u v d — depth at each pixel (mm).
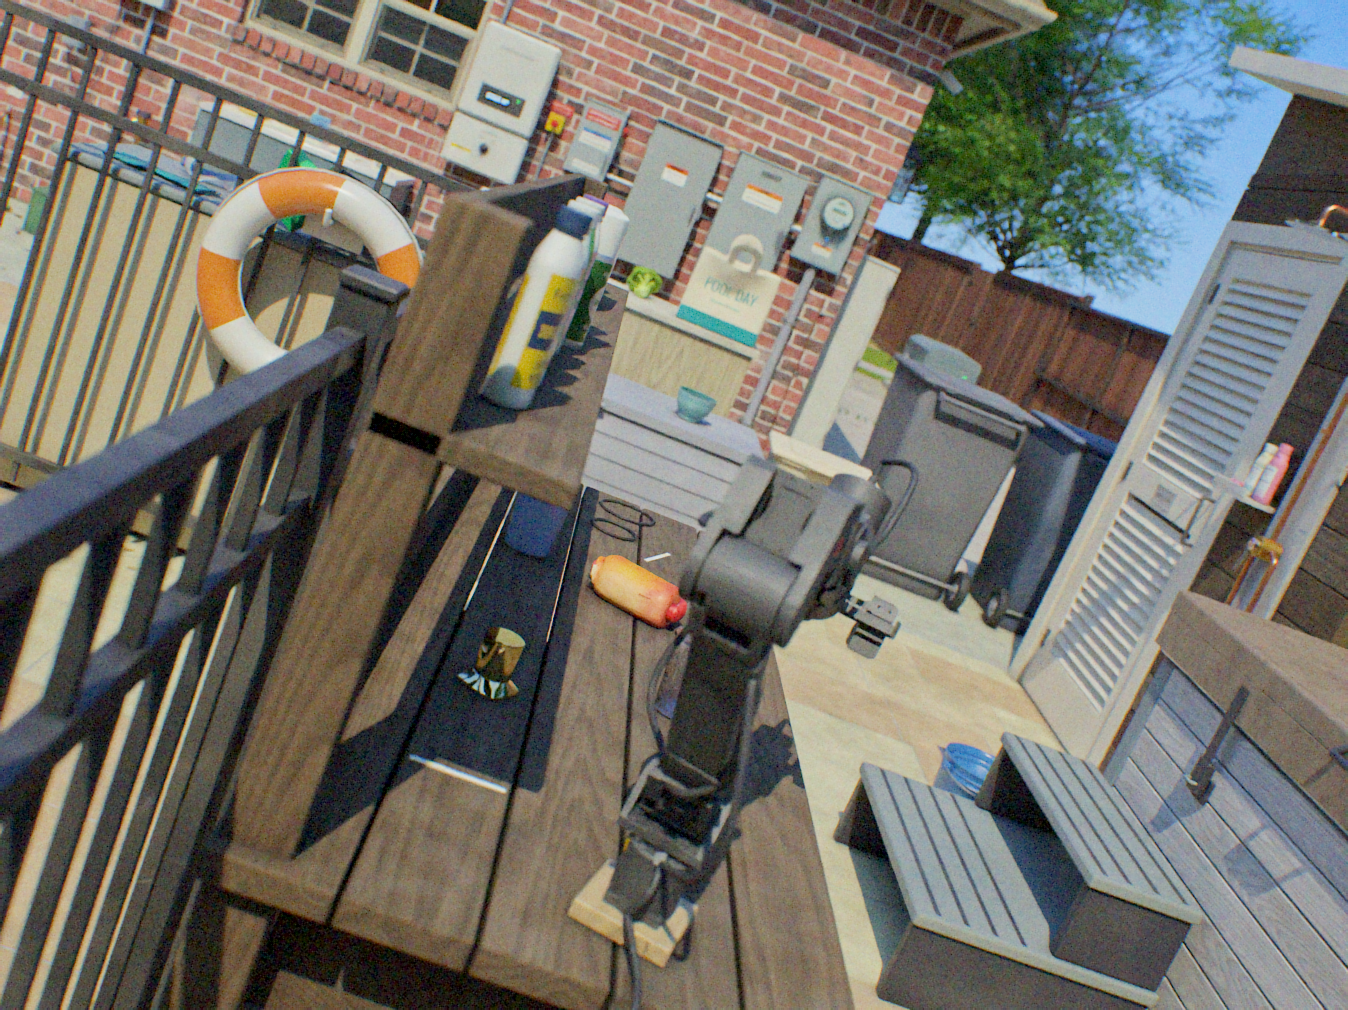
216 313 3376
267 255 3523
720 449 5167
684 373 5828
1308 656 3353
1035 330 14898
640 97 7102
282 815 1028
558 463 1009
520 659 1594
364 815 1141
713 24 7024
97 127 7103
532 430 1077
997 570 6993
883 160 7192
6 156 7131
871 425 12425
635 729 1534
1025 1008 2987
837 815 3825
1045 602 5935
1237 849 2987
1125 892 2914
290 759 1017
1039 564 6710
